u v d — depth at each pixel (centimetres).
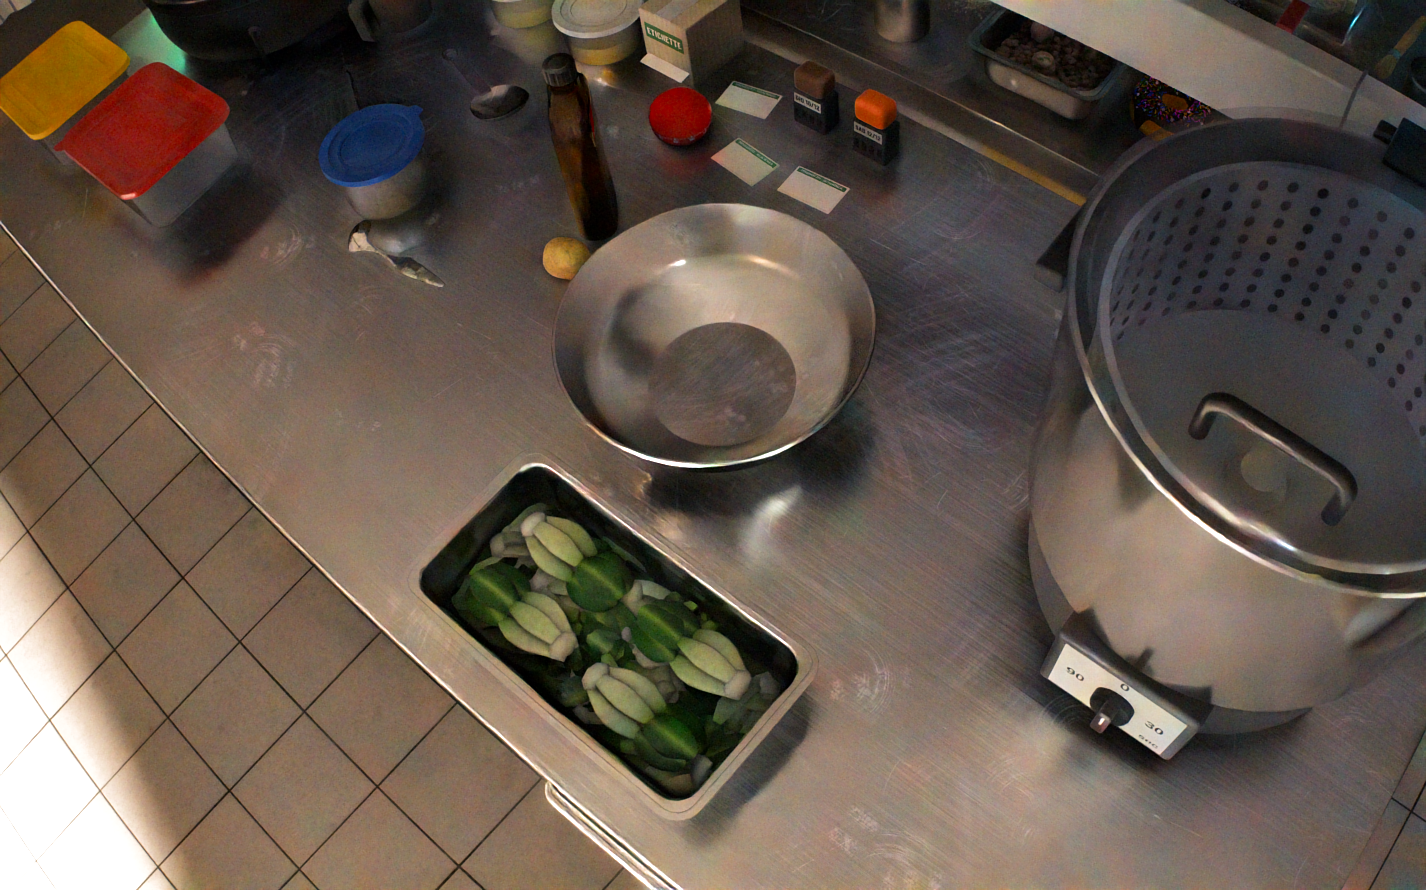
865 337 101.3
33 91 136.4
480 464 107.9
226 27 135.7
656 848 88.0
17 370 238.8
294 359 117.0
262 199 130.2
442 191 126.9
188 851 177.9
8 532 215.8
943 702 91.7
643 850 88.0
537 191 125.1
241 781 184.0
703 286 112.9
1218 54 92.9
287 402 114.2
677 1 126.0
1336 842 80.7
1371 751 84.1
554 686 95.0
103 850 178.7
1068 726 89.3
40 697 195.4
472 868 173.4
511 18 139.0
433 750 184.3
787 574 99.0
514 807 178.3
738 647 95.4
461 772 181.9
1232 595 62.0
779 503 102.6
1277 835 81.9
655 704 90.4
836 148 123.8
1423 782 160.5
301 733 187.8
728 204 108.5
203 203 131.4
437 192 126.9
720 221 109.8
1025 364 107.2
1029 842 84.8
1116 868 82.7
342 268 122.7
